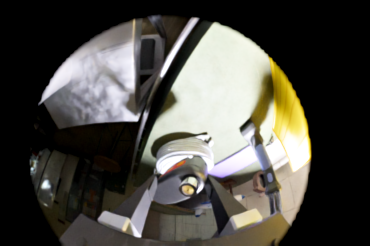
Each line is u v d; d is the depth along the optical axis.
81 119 0.195
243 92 0.122
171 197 0.121
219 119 0.193
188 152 0.217
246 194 0.628
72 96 0.122
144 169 0.422
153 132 0.239
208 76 0.116
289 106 0.057
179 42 0.080
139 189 0.088
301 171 0.168
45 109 0.528
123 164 2.303
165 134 0.244
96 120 0.210
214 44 0.060
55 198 1.090
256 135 0.173
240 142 0.250
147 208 0.084
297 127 0.054
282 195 0.285
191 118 0.199
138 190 0.086
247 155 0.291
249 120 0.176
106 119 0.213
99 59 0.077
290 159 0.101
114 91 0.151
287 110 0.068
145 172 0.450
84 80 0.103
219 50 0.067
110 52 0.073
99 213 1.606
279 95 0.072
